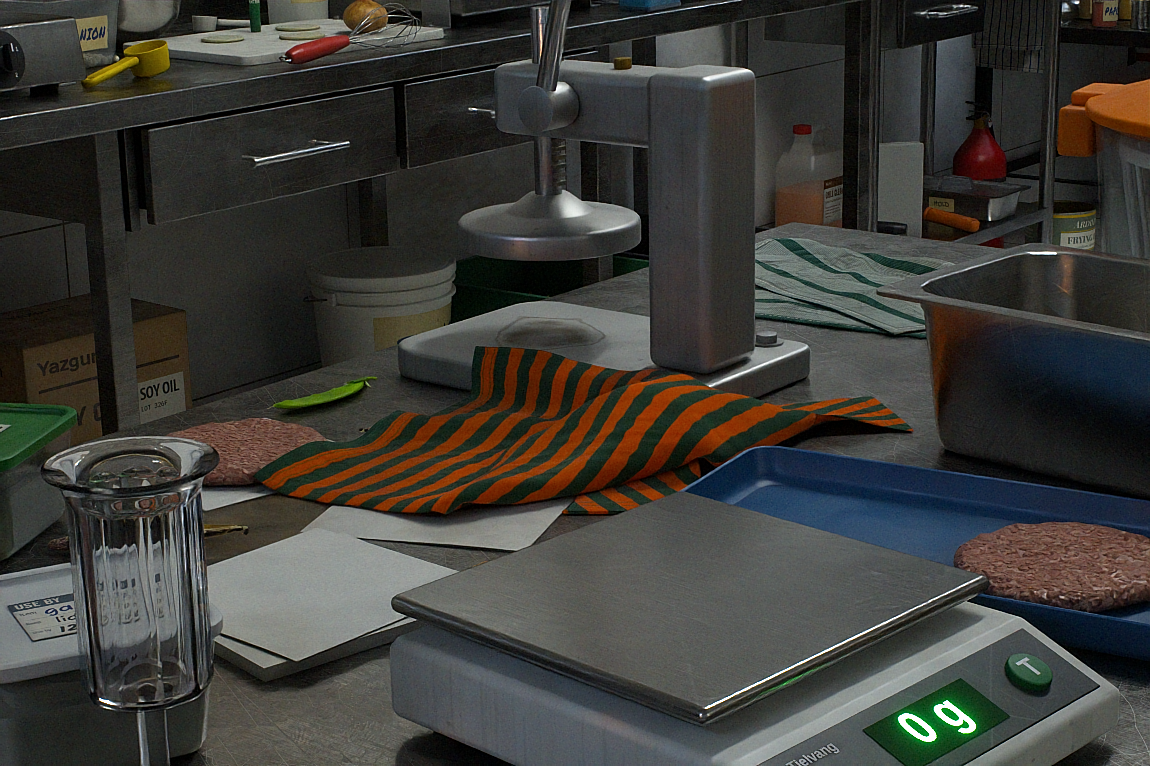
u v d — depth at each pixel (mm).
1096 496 1139
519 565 945
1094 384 1190
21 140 2584
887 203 4936
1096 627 978
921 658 877
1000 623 911
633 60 4495
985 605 1003
